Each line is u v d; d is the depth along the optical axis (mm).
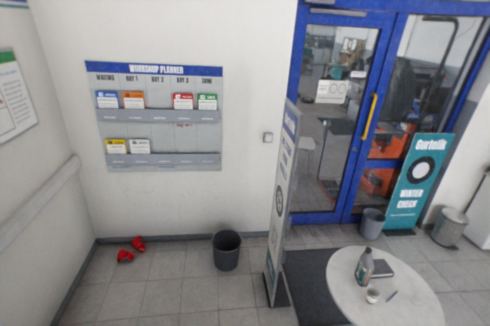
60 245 2059
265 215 2831
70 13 1800
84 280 2352
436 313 1473
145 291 2294
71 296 2205
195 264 2576
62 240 2085
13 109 1578
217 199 2656
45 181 1879
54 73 1952
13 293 1601
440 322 1431
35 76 1790
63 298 2106
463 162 2850
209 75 2086
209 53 2026
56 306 2017
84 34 1864
